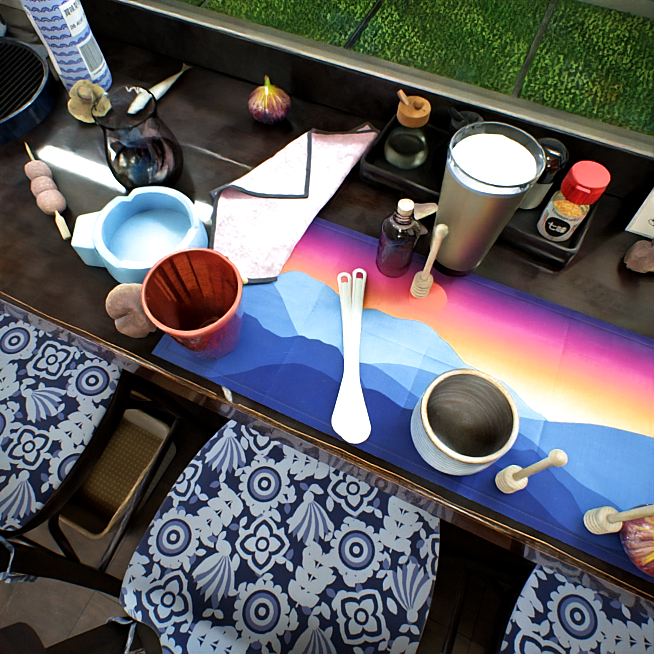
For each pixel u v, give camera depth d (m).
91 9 0.710
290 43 0.624
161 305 0.452
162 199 0.558
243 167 0.618
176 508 0.703
